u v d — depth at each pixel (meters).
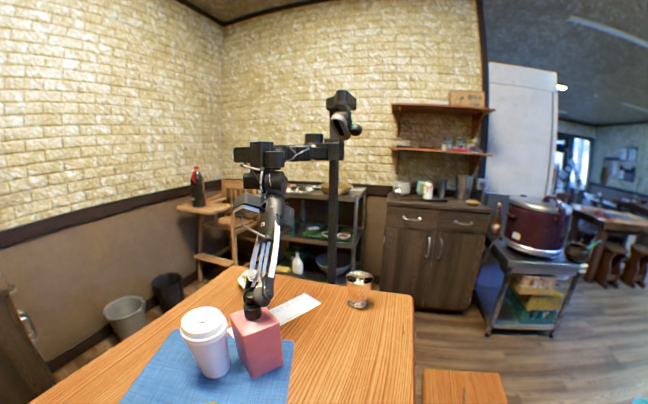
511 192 1.598
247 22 1.939
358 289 0.647
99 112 1.123
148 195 1.563
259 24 1.910
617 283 1.460
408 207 1.513
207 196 2.216
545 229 1.083
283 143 2.115
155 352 0.450
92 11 0.864
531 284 1.174
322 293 0.749
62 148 0.942
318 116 1.960
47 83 0.768
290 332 0.569
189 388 0.373
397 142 1.812
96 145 1.151
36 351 0.486
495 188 1.638
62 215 0.965
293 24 1.826
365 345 0.523
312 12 1.744
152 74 1.444
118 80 1.196
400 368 0.446
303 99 1.972
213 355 0.388
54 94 0.825
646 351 0.674
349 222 2.090
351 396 0.386
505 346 1.208
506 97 1.450
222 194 2.266
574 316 1.294
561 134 4.757
